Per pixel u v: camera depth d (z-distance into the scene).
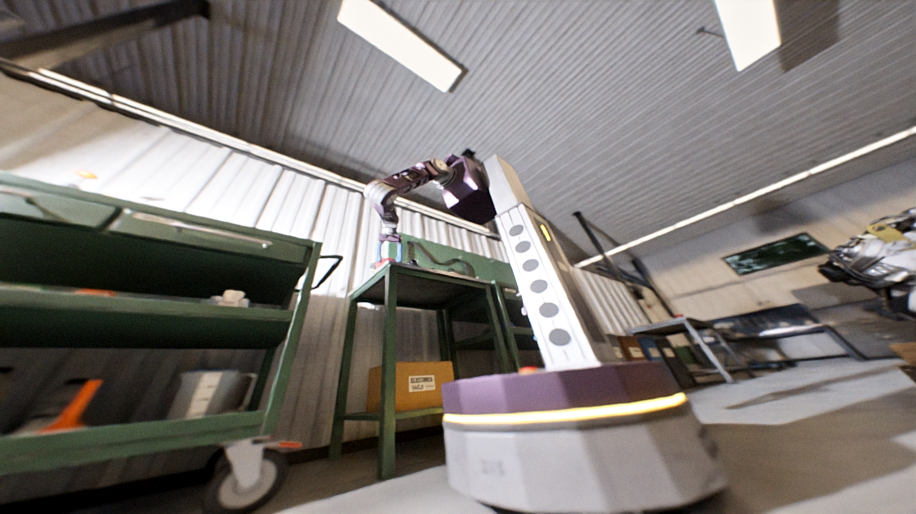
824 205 6.049
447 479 0.629
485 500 0.412
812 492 0.402
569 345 0.587
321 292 1.419
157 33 2.584
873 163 5.398
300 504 0.563
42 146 1.109
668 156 4.700
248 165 1.646
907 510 0.335
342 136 3.772
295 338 0.733
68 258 0.722
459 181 1.073
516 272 0.771
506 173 1.033
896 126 4.544
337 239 1.687
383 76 3.112
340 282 1.511
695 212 6.472
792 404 1.167
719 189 5.729
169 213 0.741
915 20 3.090
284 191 1.676
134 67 2.819
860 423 0.755
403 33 2.608
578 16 2.755
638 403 0.425
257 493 0.549
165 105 3.187
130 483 0.745
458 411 0.518
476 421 0.478
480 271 2.328
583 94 3.531
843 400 1.140
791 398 1.339
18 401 0.723
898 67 3.587
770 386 2.034
